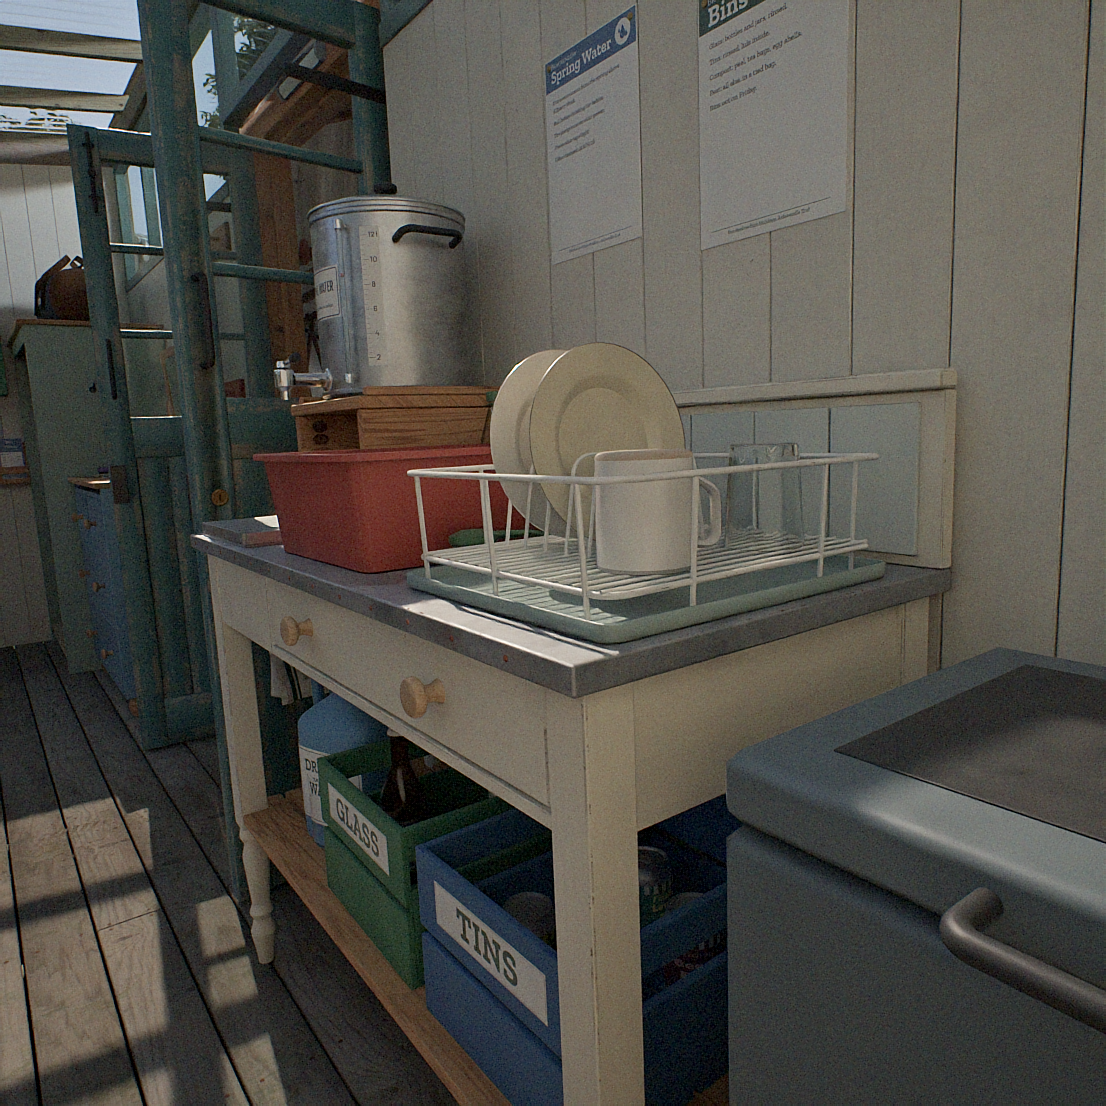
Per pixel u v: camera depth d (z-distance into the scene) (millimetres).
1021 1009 353
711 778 644
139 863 1853
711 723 638
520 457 820
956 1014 379
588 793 560
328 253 1276
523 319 1359
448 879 834
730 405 974
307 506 988
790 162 906
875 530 831
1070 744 470
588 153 1175
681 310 1068
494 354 1444
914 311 814
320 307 1317
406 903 934
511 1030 766
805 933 447
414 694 701
